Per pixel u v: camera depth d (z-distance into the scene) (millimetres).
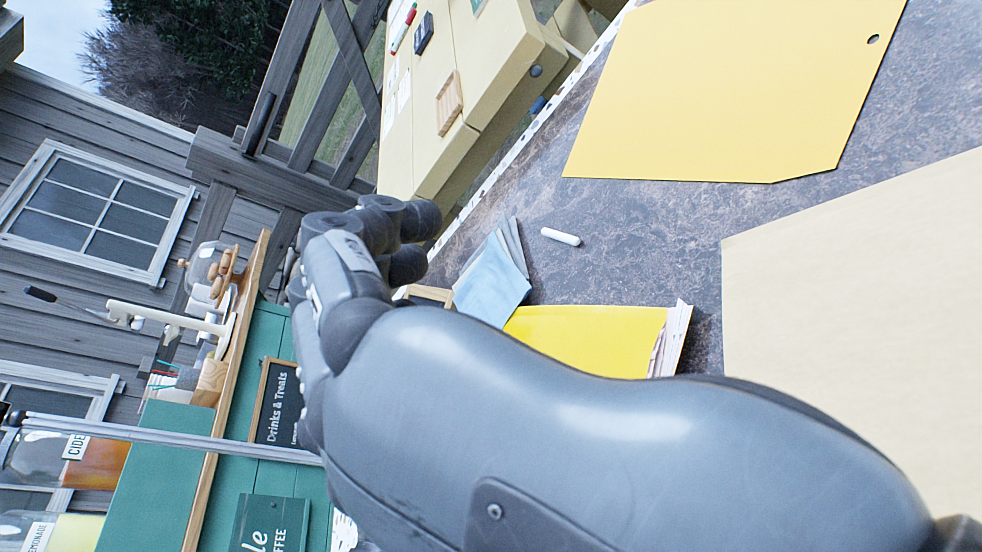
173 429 1524
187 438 897
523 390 84
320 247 128
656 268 492
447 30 1058
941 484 268
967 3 334
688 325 442
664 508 70
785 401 76
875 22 380
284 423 1727
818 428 72
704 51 521
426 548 99
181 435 892
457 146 861
